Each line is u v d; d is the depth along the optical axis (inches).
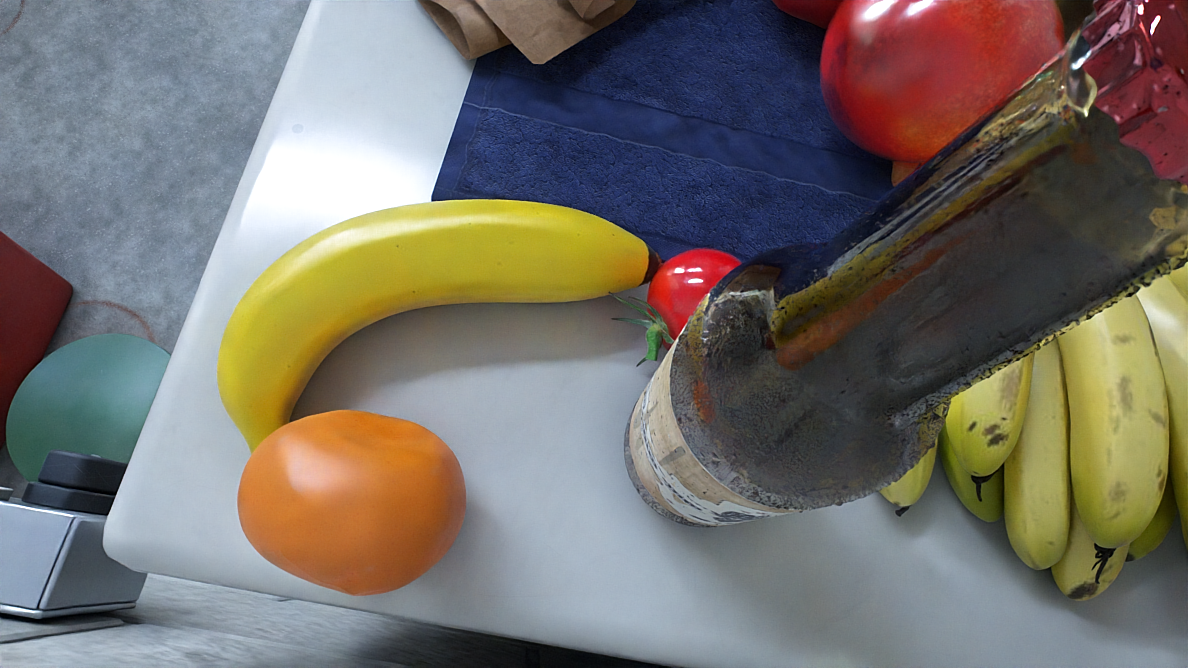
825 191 12.54
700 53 13.21
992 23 9.60
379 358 11.01
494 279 10.16
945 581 10.80
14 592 13.21
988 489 10.38
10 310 39.25
